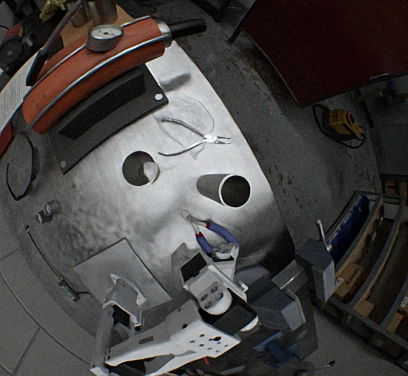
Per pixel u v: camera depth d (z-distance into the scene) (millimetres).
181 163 333
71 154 267
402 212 835
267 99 1335
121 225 316
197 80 325
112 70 172
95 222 302
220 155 349
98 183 299
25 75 187
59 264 281
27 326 112
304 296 457
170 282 346
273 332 448
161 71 305
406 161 1197
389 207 1338
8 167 218
